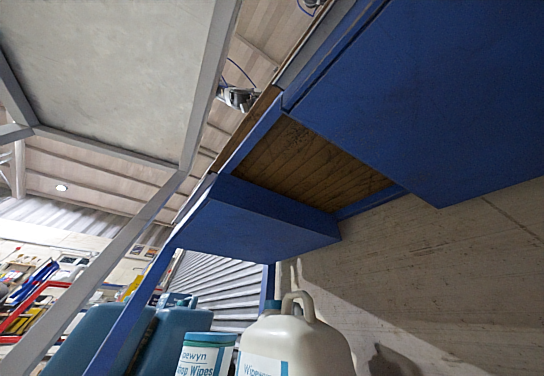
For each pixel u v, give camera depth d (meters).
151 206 0.437
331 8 0.240
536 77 0.204
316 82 0.226
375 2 0.164
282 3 2.516
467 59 0.193
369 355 0.456
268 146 0.490
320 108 0.240
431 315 0.407
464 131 0.262
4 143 0.420
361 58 0.195
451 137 0.271
